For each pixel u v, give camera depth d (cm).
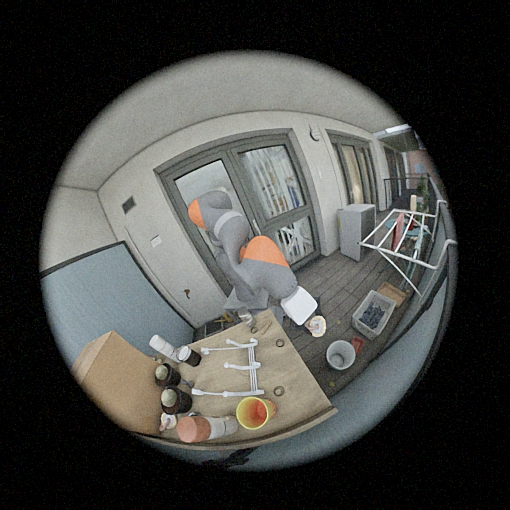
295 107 81.1
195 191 266.8
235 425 15.1
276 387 24.5
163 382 27.0
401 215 40.6
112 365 16.4
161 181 105.3
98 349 15.7
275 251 32.0
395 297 70.4
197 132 83.0
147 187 90.8
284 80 36.0
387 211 213.6
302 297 33.3
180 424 8.9
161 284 132.6
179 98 36.2
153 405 18.1
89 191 52.2
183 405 19.8
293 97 61.4
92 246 58.0
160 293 130.3
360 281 117.6
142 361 29.5
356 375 46.1
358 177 200.0
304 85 39.7
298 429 9.4
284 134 117.6
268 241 32.6
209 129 84.9
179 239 122.5
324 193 151.0
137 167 77.3
